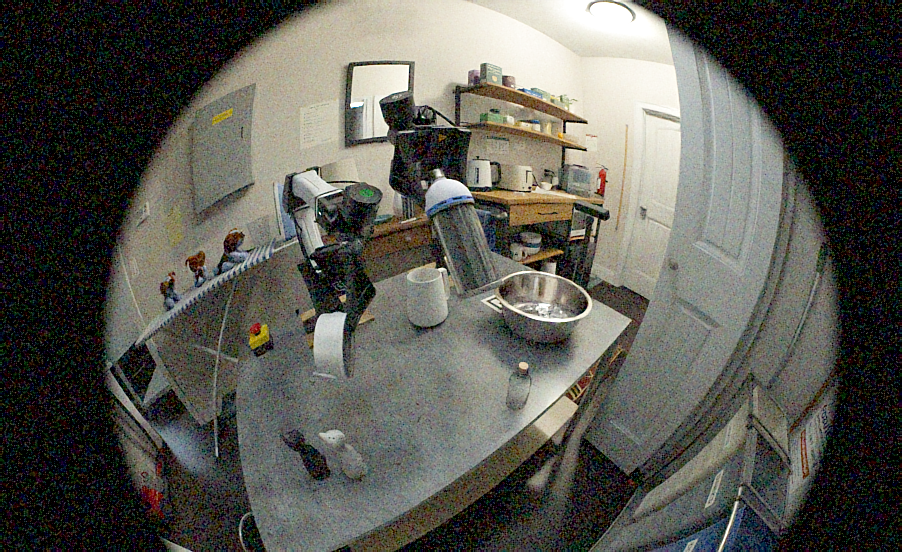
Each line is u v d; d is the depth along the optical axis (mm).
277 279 1084
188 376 778
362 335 629
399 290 809
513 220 1297
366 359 561
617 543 534
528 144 1600
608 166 1848
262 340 541
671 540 298
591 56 1005
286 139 681
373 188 348
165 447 572
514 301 727
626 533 548
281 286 1120
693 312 530
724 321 434
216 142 336
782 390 289
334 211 377
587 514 823
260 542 449
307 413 432
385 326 659
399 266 1581
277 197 698
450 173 351
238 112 318
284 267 1083
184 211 425
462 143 303
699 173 328
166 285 394
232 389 1089
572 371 538
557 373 534
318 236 542
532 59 1020
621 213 2017
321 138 811
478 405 472
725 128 162
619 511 798
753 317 376
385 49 579
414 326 659
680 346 598
